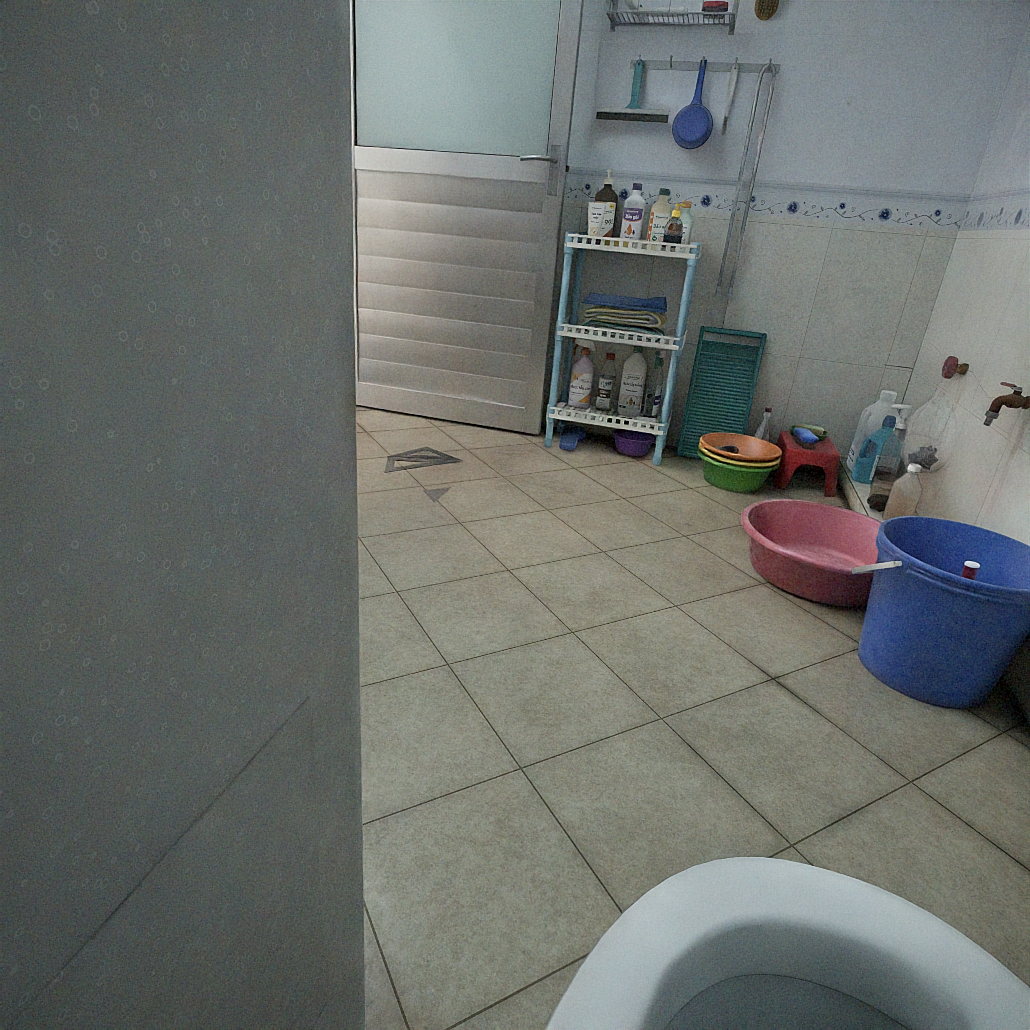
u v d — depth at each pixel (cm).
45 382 15.7
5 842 17.0
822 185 231.0
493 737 116.0
